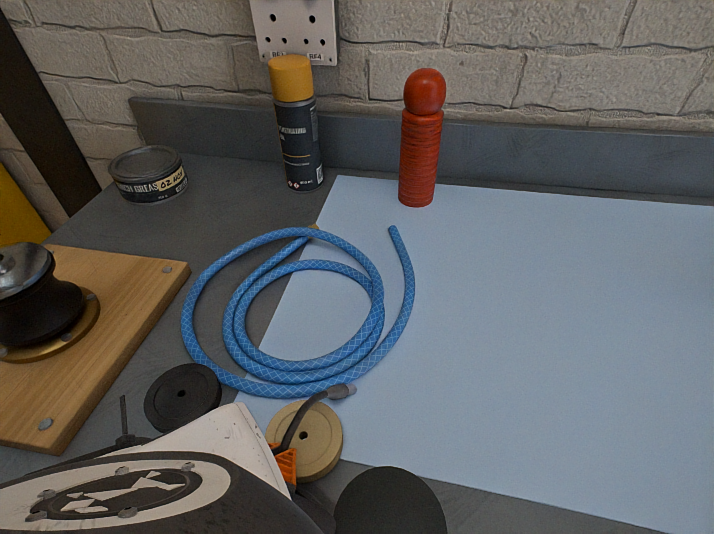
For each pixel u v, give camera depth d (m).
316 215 0.687
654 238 0.620
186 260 0.616
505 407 0.437
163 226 0.676
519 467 0.395
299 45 0.629
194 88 0.762
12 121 0.895
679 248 0.603
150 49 0.731
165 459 0.119
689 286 0.551
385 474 0.306
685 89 0.609
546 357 0.479
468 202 0.697
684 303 0.531
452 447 0.409
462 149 0.716
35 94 0.836
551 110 0.662
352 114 0.724
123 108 0.824
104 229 0.674
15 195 1.018
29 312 0.456
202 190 0.748
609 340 0.494
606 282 0.560
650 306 0.529
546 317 0.520
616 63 0.603
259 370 0.461
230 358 0.492
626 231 0.633
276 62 0.609
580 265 0.584
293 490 0.279
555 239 0.624
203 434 0.173
